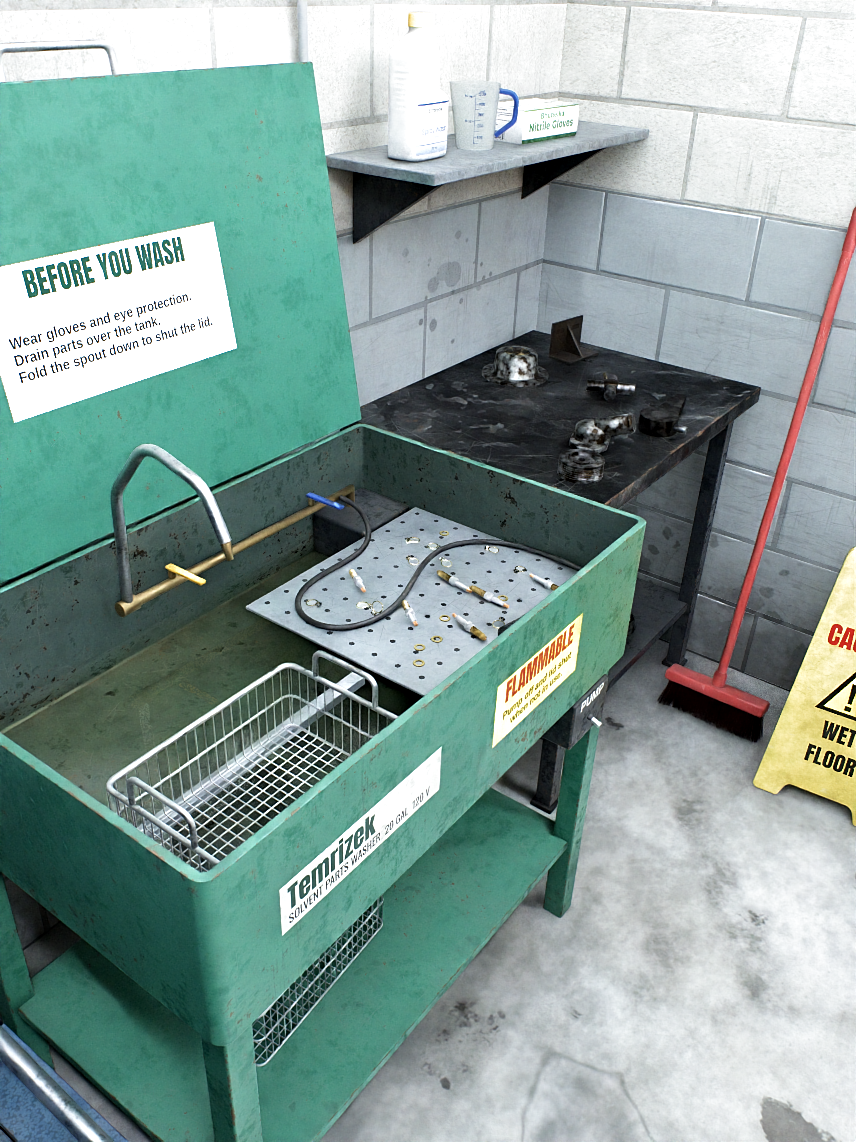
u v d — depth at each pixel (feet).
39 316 4.516
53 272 4.531
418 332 7.729
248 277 5.446
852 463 7.961
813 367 7.547
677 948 6.710
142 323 4.957
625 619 5.631
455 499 6.139
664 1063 6.001
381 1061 5.188
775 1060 6.041
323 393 6.080
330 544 6.268
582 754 6.122
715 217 7.825
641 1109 5.754
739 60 7.269
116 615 5.215
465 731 4.394
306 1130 4.864
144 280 4.921
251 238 5.412
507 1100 5.773
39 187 4.407
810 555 8.491
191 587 5.604
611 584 5.255
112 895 3.653
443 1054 6.003
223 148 5.156
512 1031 6.147
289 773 4.279
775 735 7.895
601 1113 5.726
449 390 7.746
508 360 7.871
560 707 5.263
